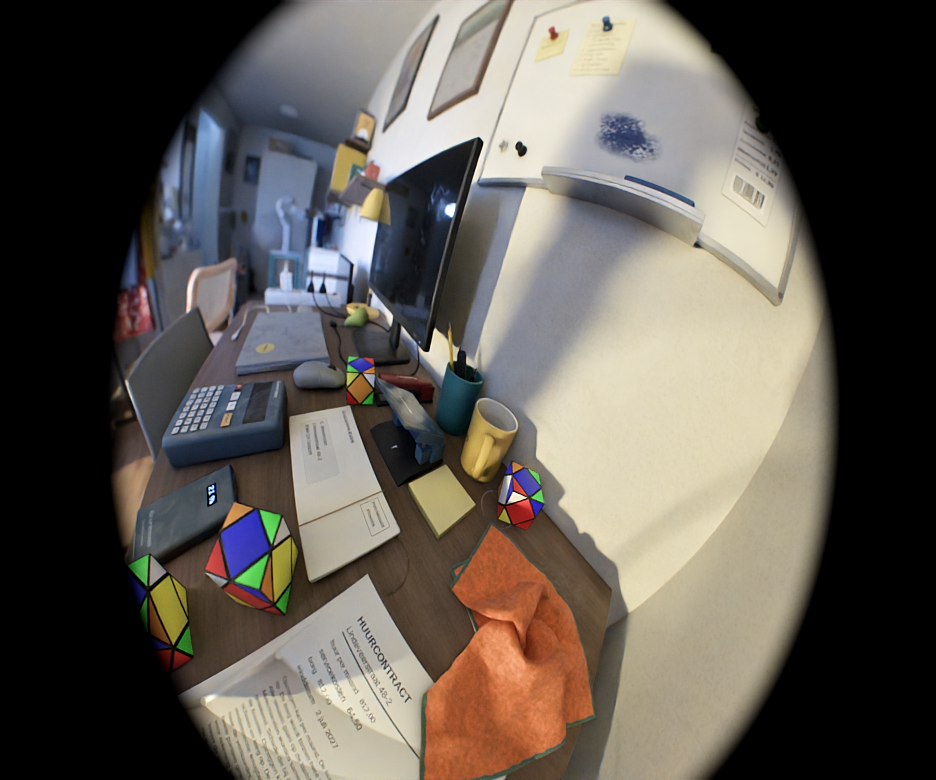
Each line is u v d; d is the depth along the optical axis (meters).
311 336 0.404
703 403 0.155
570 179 0.203
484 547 0.239
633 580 0.228
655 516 0.207
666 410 0.194
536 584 0.191
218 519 0.095
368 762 0.057
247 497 0.138
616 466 0.251
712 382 0.144
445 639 0.151
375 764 0.057
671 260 0.161
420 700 0.104
